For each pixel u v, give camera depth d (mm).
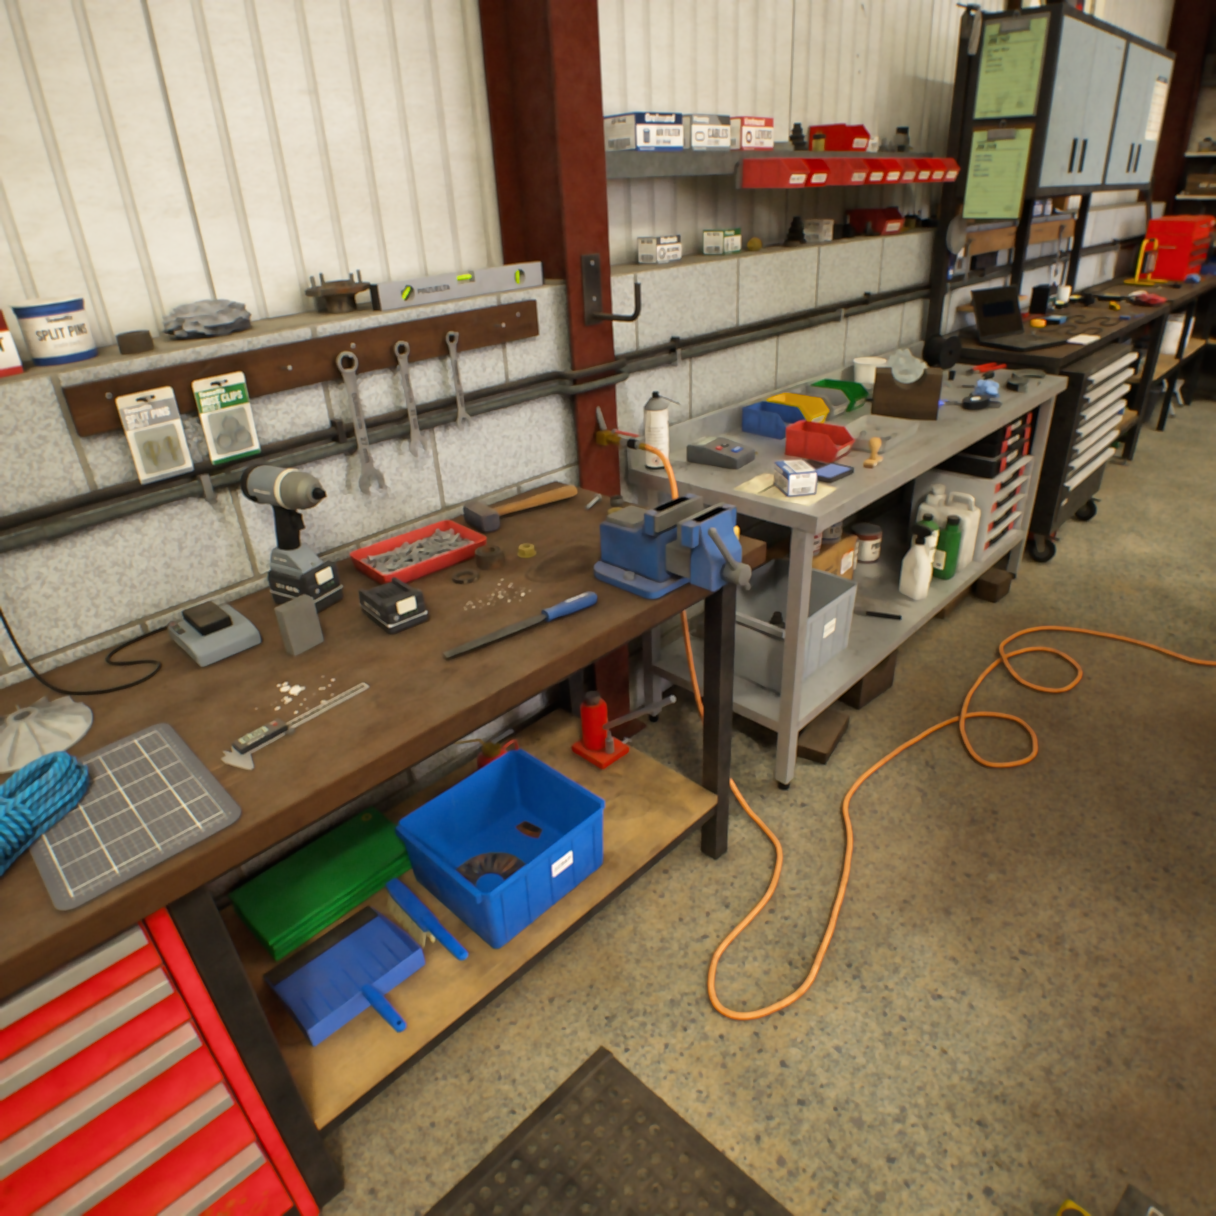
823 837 2061
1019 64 2636
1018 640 2859
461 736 1156
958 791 2181
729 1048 1563
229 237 1482
